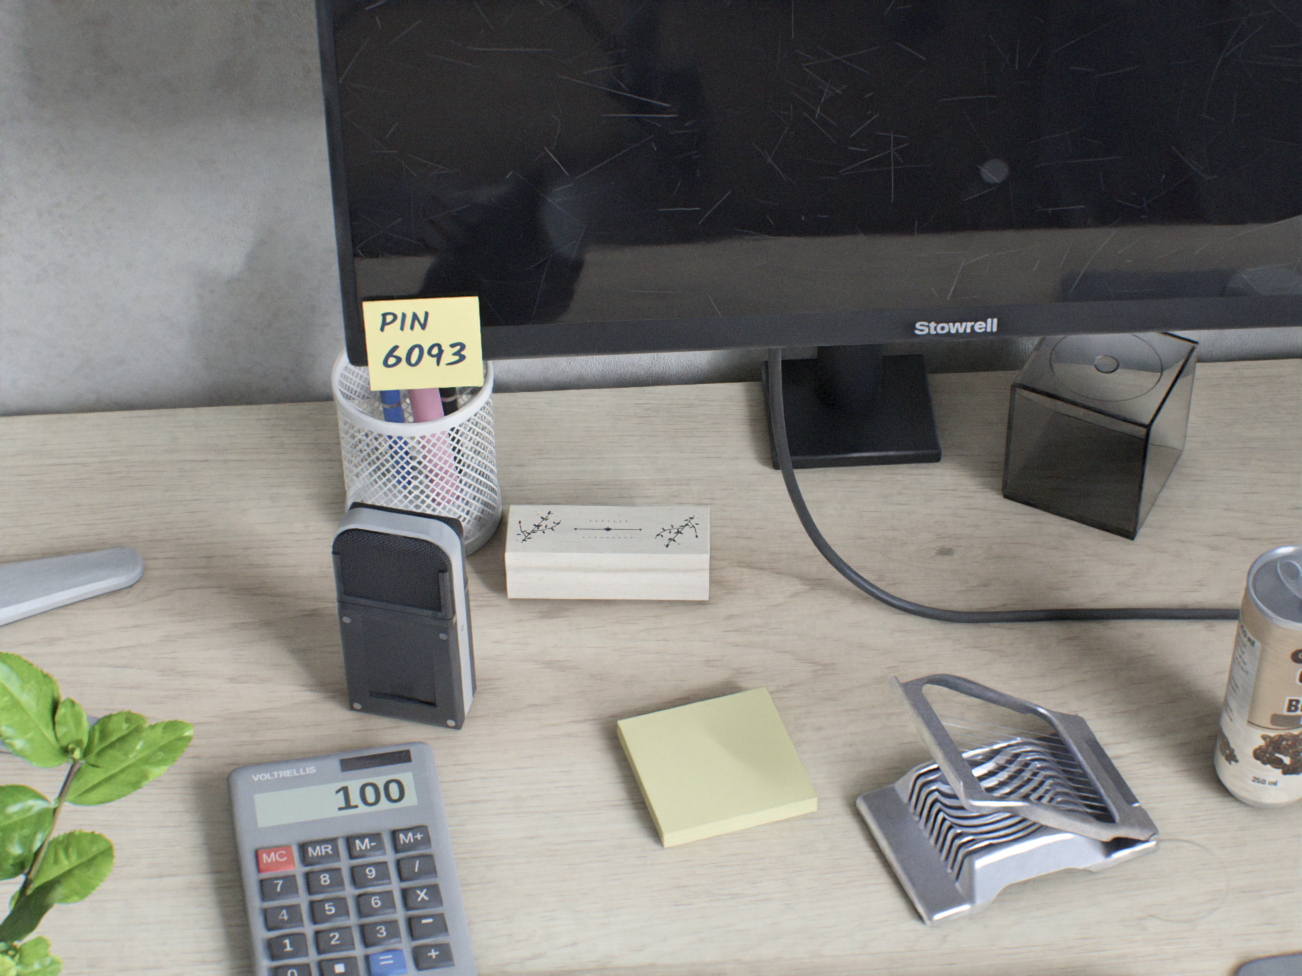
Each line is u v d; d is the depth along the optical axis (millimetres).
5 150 1531
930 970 1333
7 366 1631
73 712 1094
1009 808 1311
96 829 1393
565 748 1435
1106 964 1334
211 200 1564
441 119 1229
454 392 1529
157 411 1617
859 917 1356
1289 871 1374
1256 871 1374
